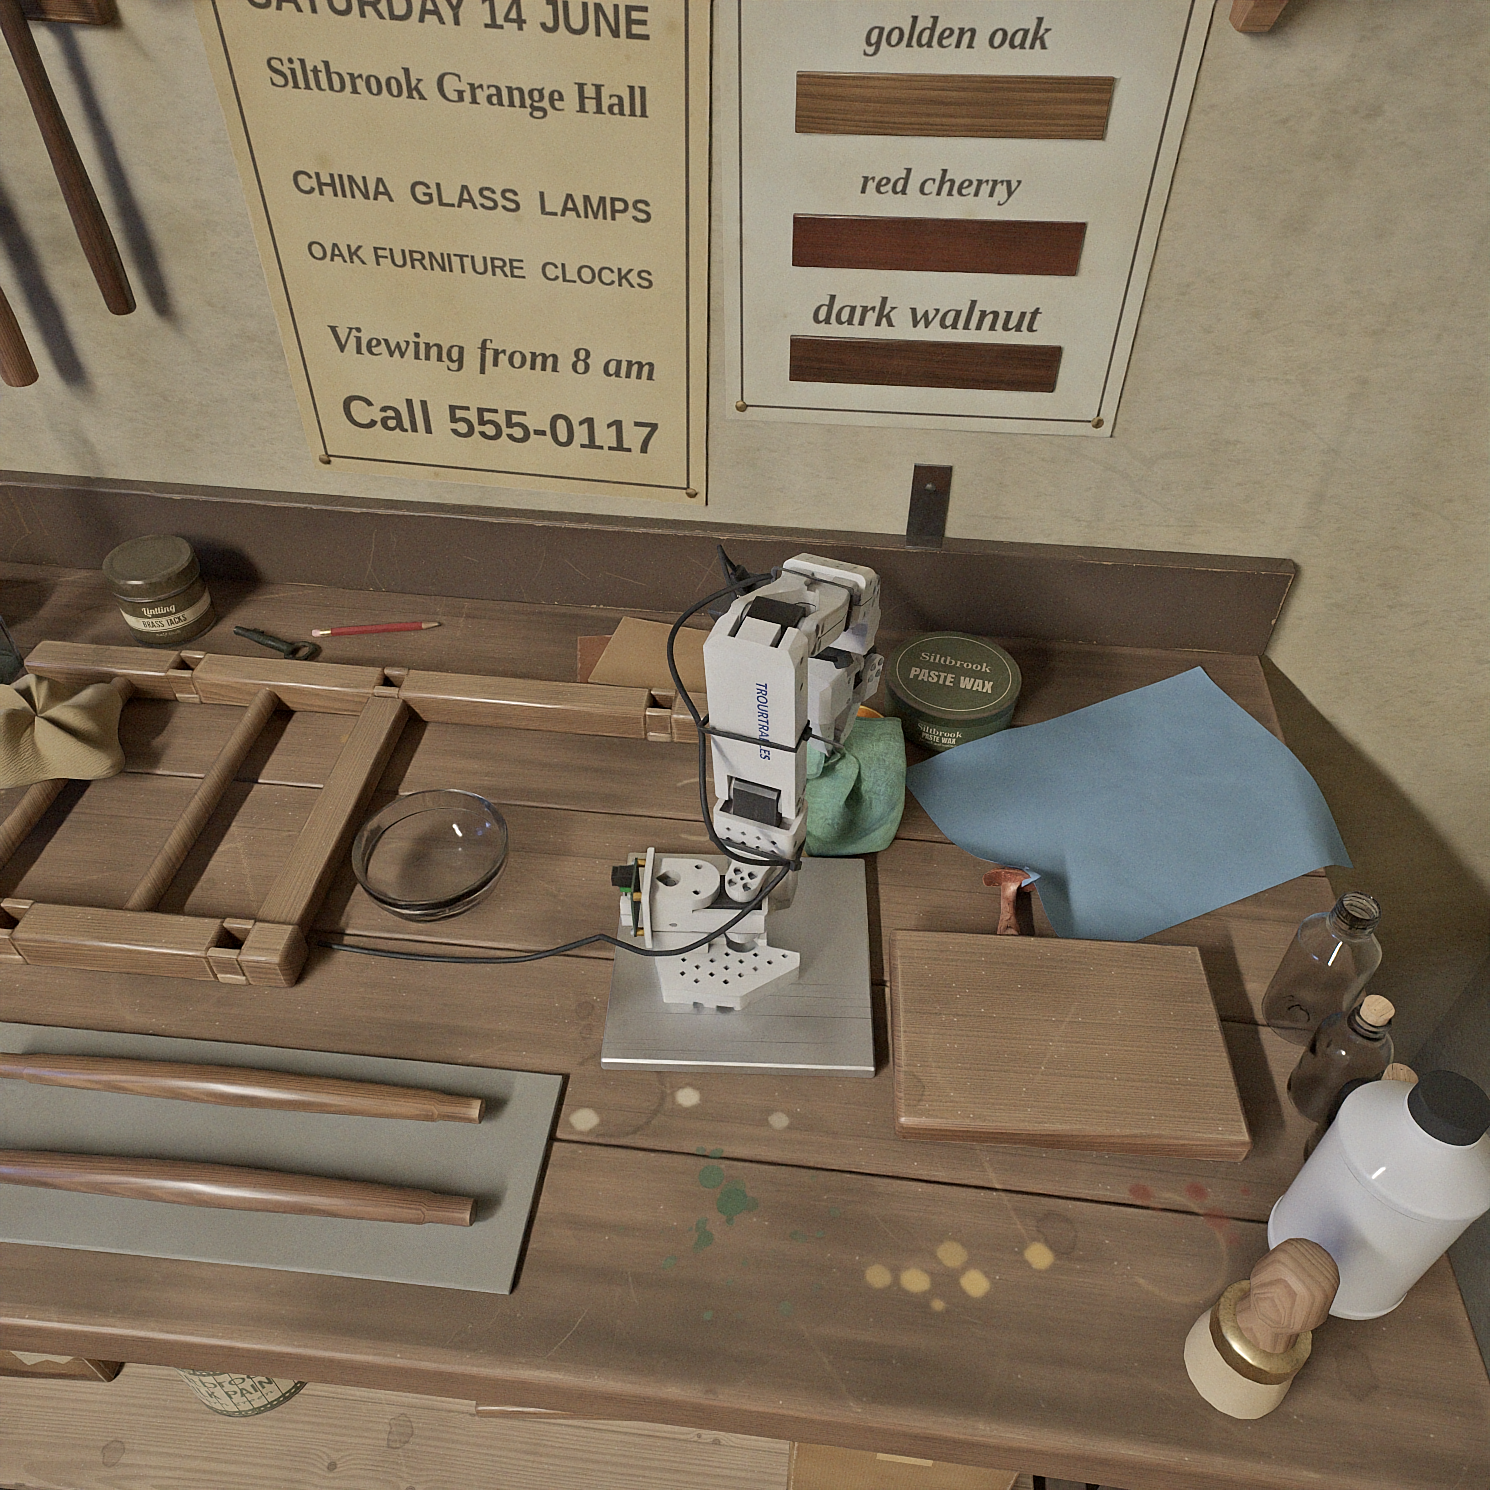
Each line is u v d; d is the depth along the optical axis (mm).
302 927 813
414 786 932
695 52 789
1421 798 1167
